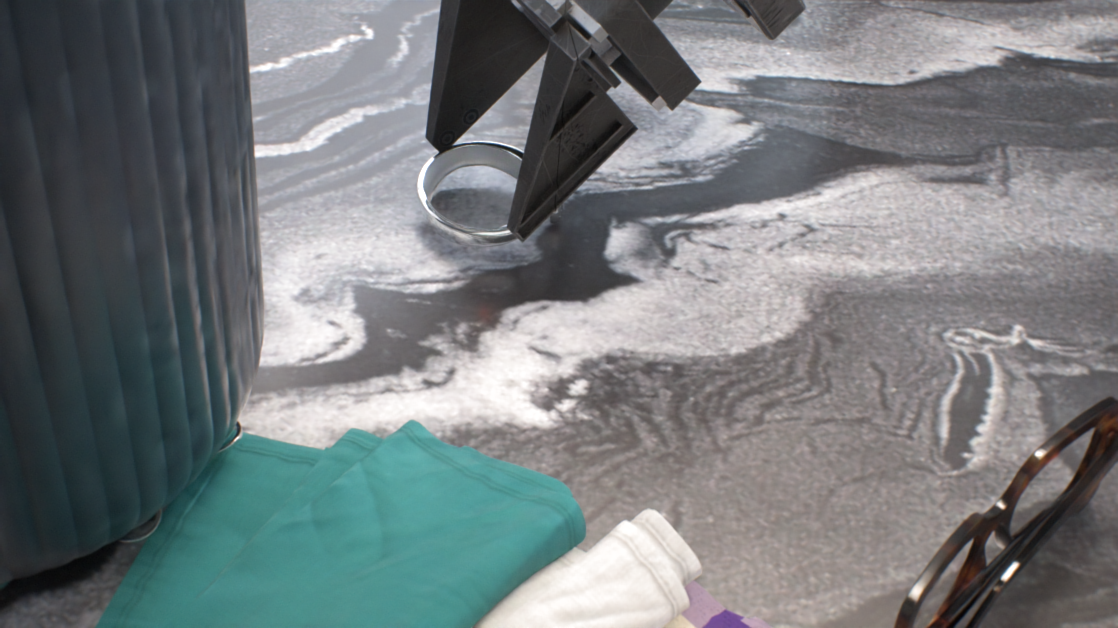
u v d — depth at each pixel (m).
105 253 0.582
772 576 0.699
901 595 0.693
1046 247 0.846
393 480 0.721
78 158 0.552
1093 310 0.814
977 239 0.850
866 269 0.833
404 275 0.825
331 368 0.780
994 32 0.979
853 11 0.992
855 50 0.964
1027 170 0.890
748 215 0.861
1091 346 0.797
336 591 0.675
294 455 0.739
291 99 0.924
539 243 0.843
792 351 0.792
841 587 0.695
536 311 0.809
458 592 0.656
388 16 0.981
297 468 0.734
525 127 0.909
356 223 0.852
